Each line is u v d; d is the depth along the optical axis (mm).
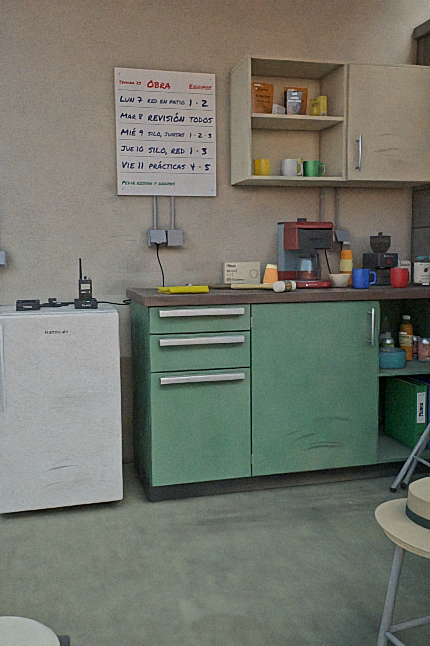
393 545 2406
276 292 2858
